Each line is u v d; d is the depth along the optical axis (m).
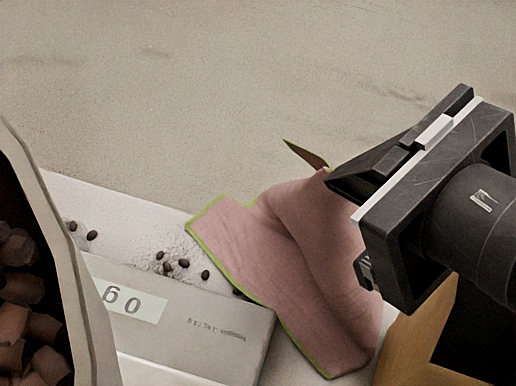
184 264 0.776
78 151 1.734
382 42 1.826
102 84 1.786
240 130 1.753
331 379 0.742
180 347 0.693
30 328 0.188
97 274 0.734
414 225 0.421
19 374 0.185
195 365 0.683
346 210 0.573
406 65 1.808
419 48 1.822
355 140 1.748
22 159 0.187
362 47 1.822
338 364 0.744
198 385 0.660
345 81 1.794
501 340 0.651
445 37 1.831
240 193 1.707
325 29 1.836
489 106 0.435
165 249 0.784
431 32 1.835
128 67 1.800
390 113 1.770
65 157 1.729
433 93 1.786
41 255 0.195
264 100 1.777
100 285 0.725
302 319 0.761
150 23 1.836
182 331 0.704
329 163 1.730
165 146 1.740
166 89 1.783
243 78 1.794
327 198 0.557
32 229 0.196
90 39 1.821
